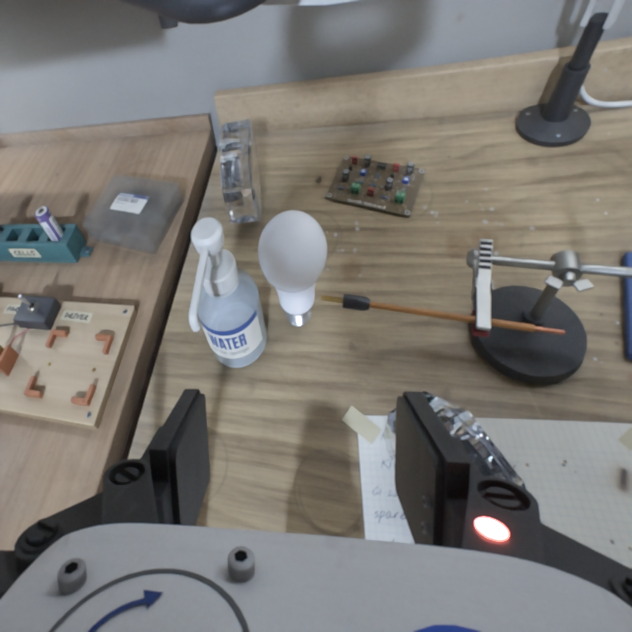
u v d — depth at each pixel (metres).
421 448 0.106
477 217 0.430
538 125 0.463
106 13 0.547
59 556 0.068
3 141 0.749
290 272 0.321
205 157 0.612
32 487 0.387
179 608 0.055
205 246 0.303
